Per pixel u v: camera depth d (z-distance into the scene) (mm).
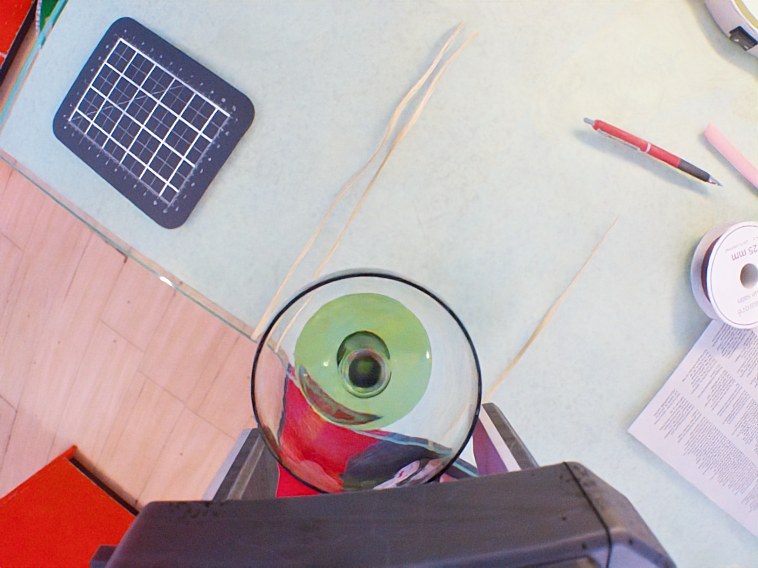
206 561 73
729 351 379
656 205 373
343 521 82
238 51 371
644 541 72
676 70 353
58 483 1271
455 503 84
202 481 1441
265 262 397
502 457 117
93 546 1178
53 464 1316
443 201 382
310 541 78
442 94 369
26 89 383
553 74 362
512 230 383
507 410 405
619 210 375
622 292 385
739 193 366
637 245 379
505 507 81
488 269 388
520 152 373
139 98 371
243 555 75
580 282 386
